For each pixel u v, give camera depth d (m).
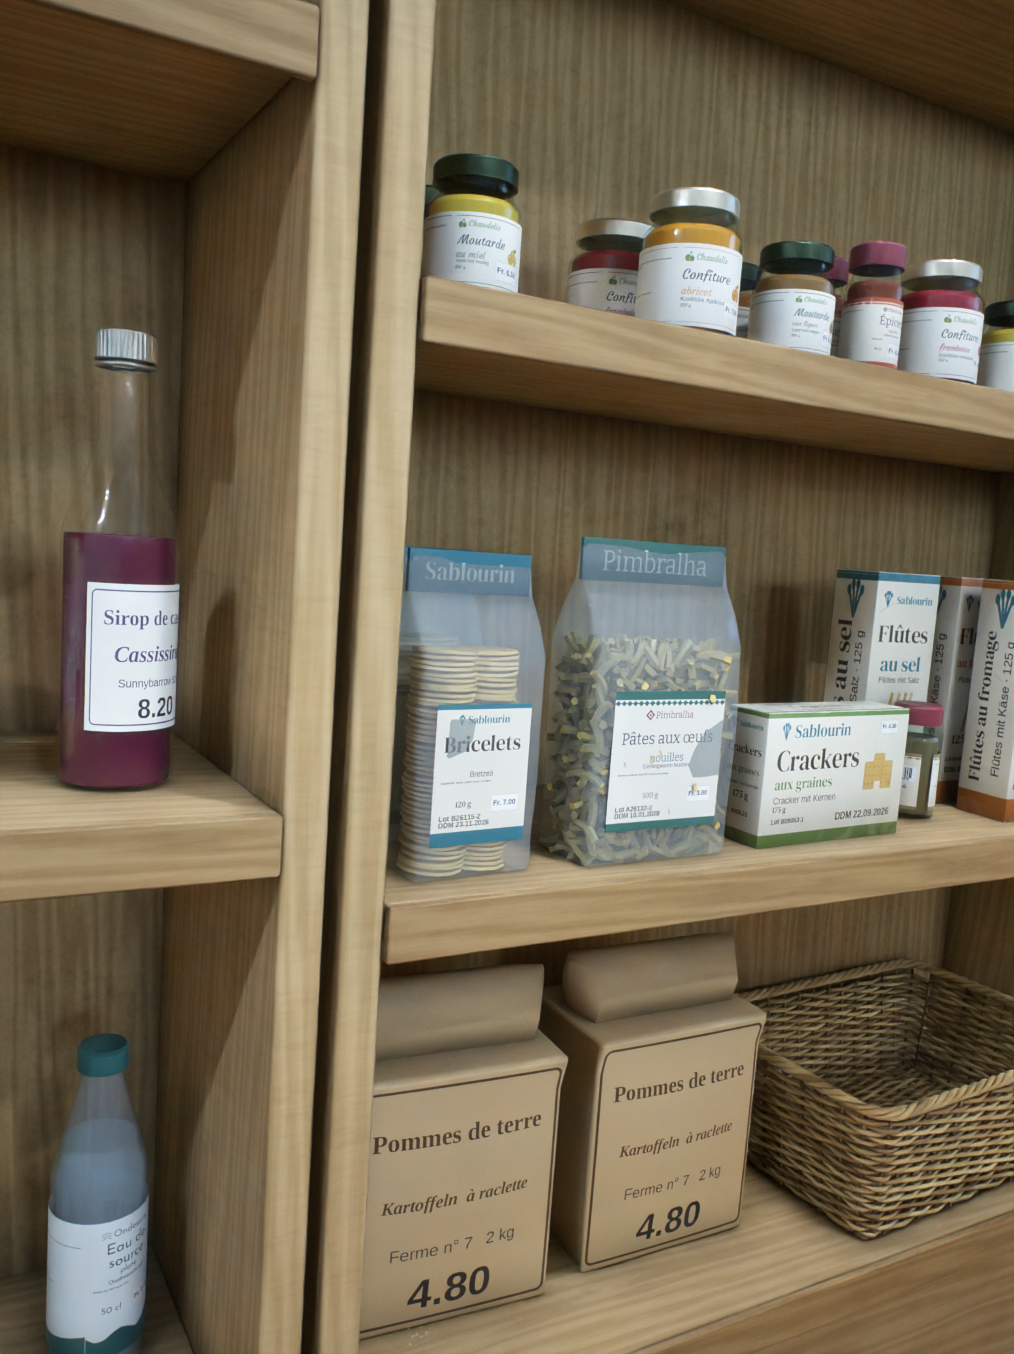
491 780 0.716
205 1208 0.756
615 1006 0.894
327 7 0.567
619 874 0.752
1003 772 0.992
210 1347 0.745
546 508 0.983
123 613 0.619
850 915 1.252
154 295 0.797
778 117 1.049
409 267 0.608
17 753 0.720
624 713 0.754
